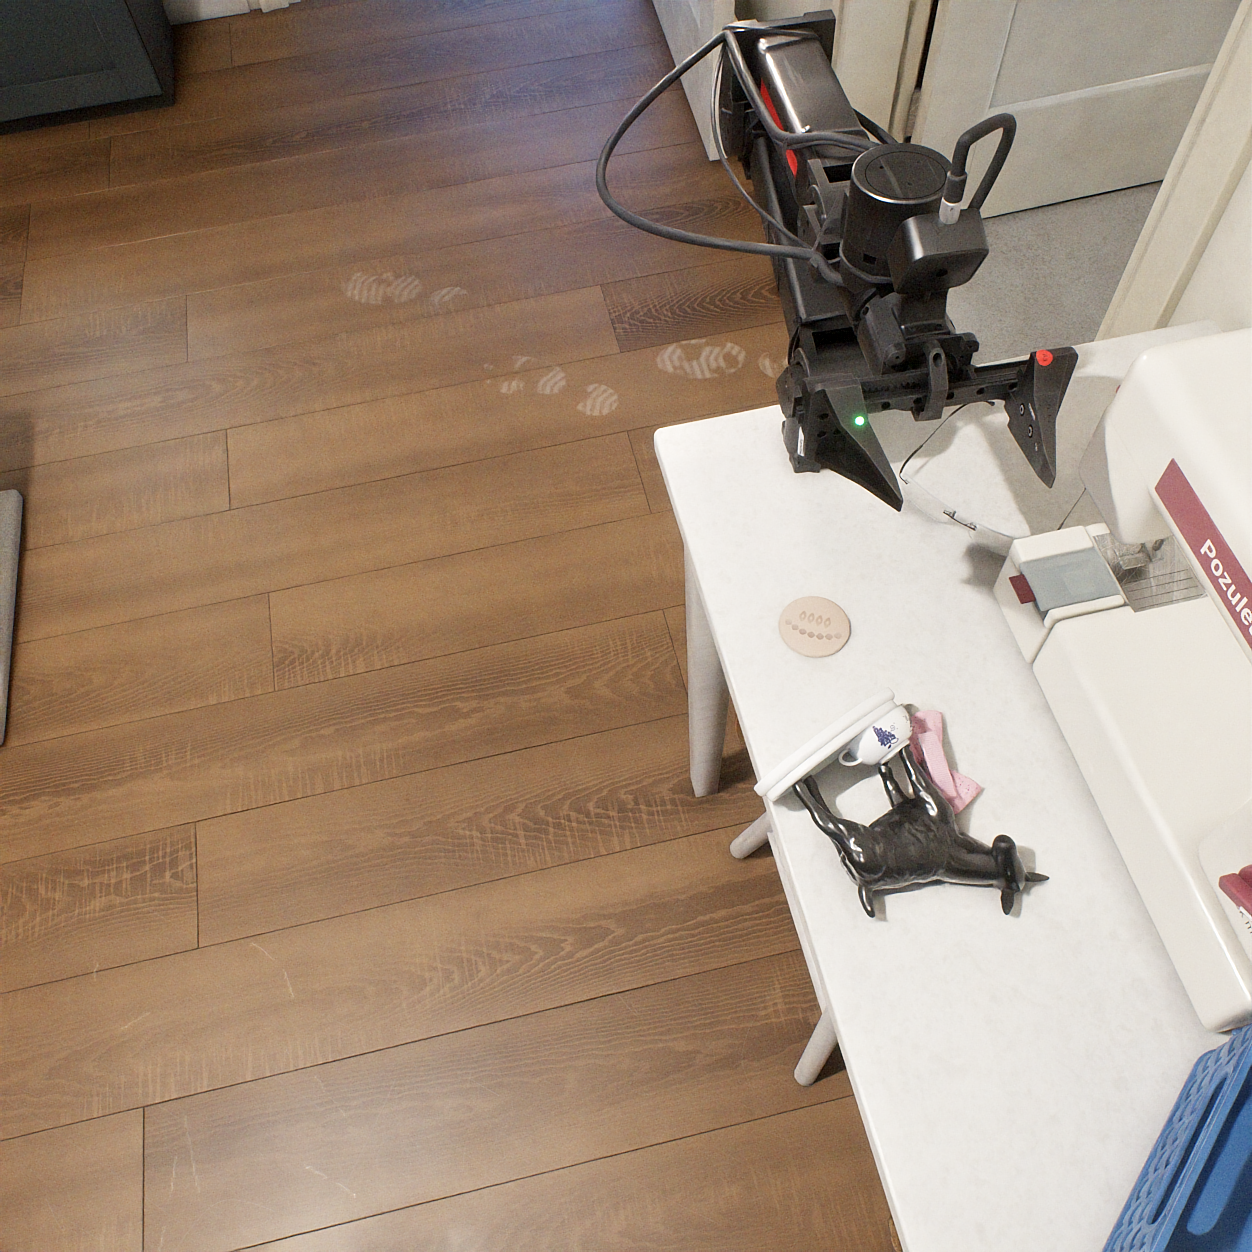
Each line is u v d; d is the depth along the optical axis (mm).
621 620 1776
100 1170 1389
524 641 1764
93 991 1505
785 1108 1393
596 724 1682
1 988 1512
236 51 2647
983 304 2108
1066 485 961
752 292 2151
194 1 2679
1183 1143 635
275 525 1904
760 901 1531
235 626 1801
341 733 1692
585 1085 1417
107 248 2297
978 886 782
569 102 2489
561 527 1877
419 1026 1464
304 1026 1470
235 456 1989
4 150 2484
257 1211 1358
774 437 1002
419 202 2331
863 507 958
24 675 1769
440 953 1512
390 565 1851
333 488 1941
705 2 2128
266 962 1516
